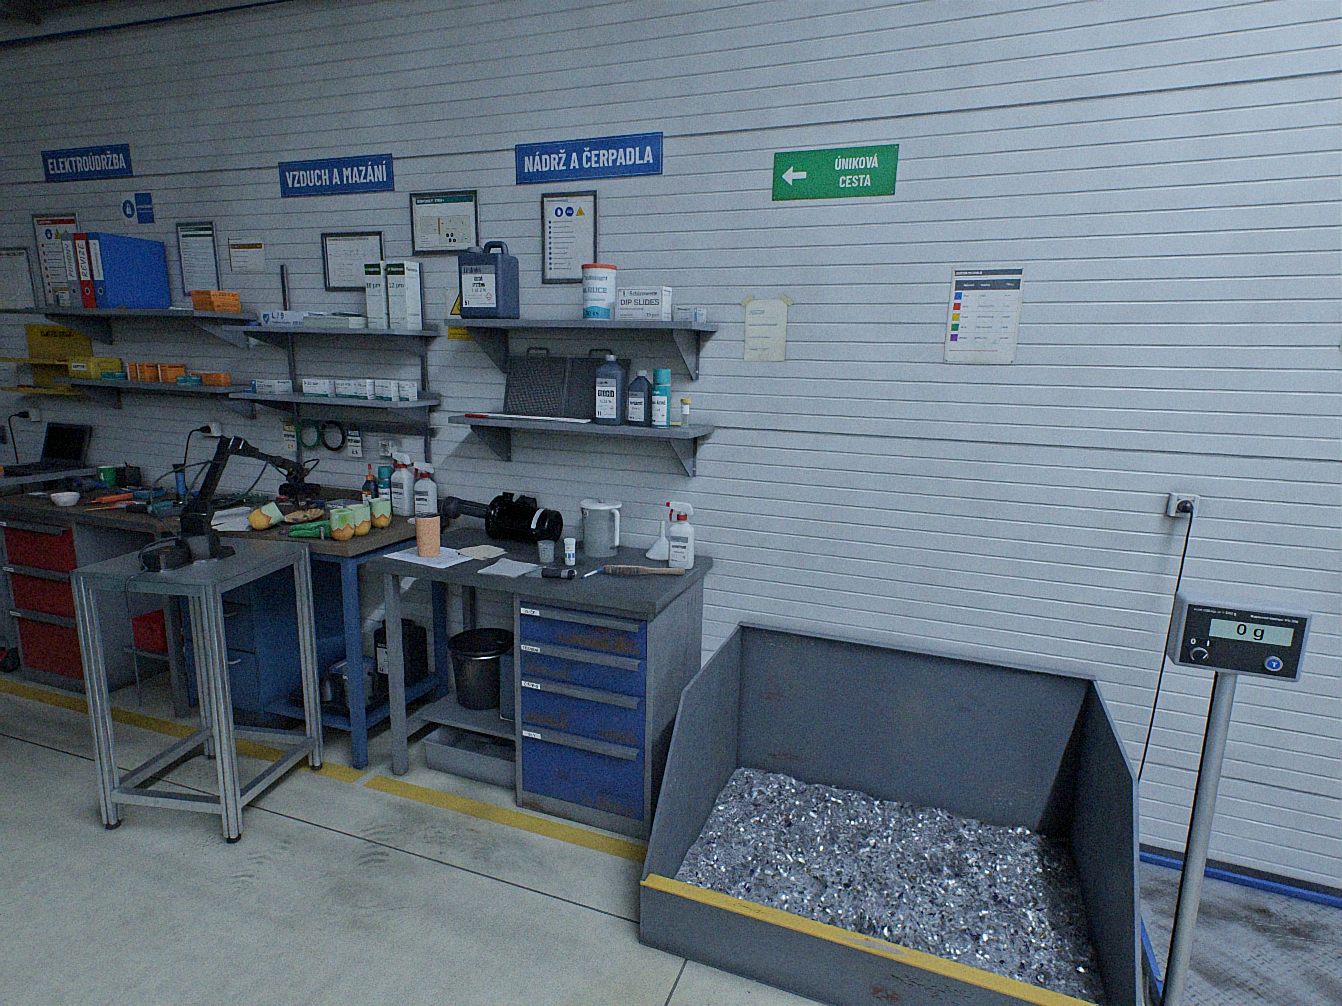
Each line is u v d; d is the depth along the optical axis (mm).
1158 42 2125
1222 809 2409
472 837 2553
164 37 3362
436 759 2930
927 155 2371
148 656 3518
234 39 3233
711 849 2453
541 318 2953
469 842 2528
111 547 3492
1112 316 2273
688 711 2307
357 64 3042
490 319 2715
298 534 2845
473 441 3171
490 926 2168
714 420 2774
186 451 3567
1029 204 2297
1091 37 2174
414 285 2994
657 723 2508
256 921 2178
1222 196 2132
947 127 2339
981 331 2403
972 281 2387
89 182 3683
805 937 1923
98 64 3525
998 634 2552
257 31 3183
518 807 2722
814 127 2474
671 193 2681
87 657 2458
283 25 3133
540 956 2066
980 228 2355
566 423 2705
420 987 1964
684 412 2613
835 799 2718
